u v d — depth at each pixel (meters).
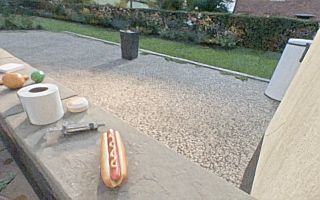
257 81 2.610
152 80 2.229
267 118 1.568
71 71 2.267
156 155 0.419
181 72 2.688
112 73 2.342
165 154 0.425
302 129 0.309
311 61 0.489
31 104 0.453
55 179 0.337
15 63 0.967
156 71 2.616
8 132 0.839
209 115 1.523
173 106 1.618
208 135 1.252
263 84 2.499
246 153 1.112
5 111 0.532
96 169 0.367
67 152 0.403
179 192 0.335
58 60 2.685
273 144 0.506
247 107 1.743
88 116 0.548
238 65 3.454
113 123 0.525
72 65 2.512
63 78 2.015
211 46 5.459
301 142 0.285
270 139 0.594
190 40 6.308
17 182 0.892
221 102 1.797
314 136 0.244
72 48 3.598
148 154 0.420
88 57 3.026
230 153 1.098
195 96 1.880
